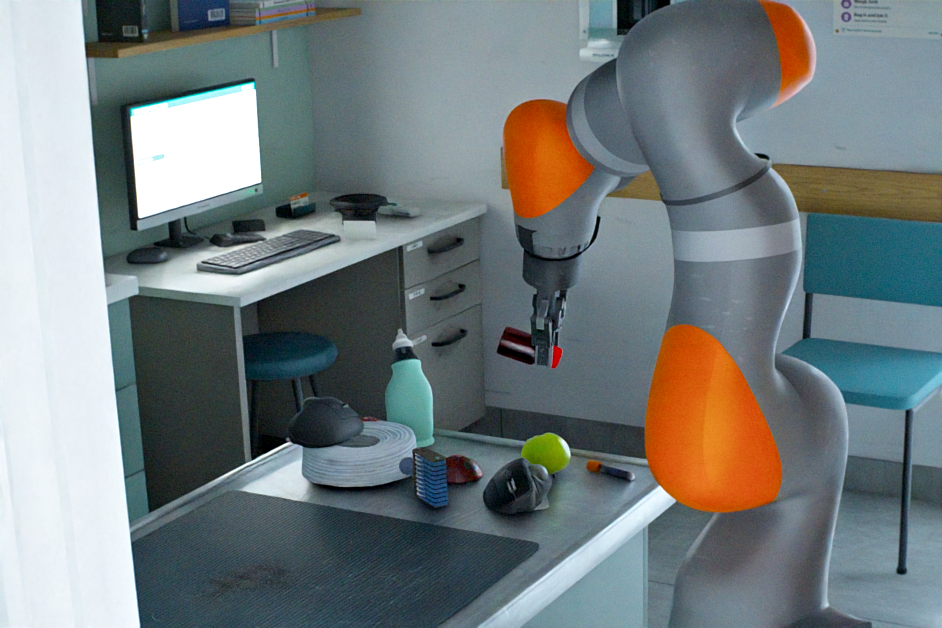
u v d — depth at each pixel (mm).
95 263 1367
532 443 2563
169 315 4287
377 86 5227
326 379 5055
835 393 1905
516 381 5265
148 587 2228
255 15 4711
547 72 4939
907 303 4463
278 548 2344
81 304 1358
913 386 4201
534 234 2218
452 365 5117
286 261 4497
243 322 5060
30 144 1276
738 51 1784
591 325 5089
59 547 1366
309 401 2642
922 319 4591
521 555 2296
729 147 1805
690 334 1845
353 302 4935
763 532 1928
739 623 1902
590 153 2022
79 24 1317
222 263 4404
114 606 1433
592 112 1979
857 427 4765
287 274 4357
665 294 4945
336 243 4684
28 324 1309
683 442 1829
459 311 5117
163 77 4738
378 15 5159
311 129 5374
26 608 1345
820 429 1864
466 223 5093
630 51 1800
